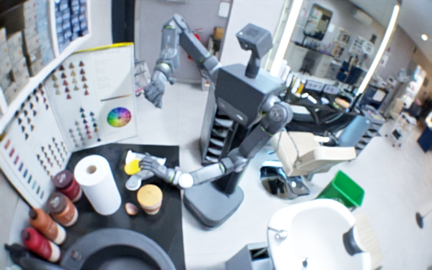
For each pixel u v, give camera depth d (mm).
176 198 826
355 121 2295
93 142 917
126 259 718
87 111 791
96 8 1022
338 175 1773
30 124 521
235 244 1546
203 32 2816
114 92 809
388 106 4083
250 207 1848
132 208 713
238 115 926
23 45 257
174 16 789
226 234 1604
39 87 552
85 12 509
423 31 1572
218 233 1600
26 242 363
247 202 1885
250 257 948
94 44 1139
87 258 550
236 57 1650
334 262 774
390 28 1422
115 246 626
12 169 413
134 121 978
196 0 2447
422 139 3830
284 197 1978
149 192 703
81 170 572
